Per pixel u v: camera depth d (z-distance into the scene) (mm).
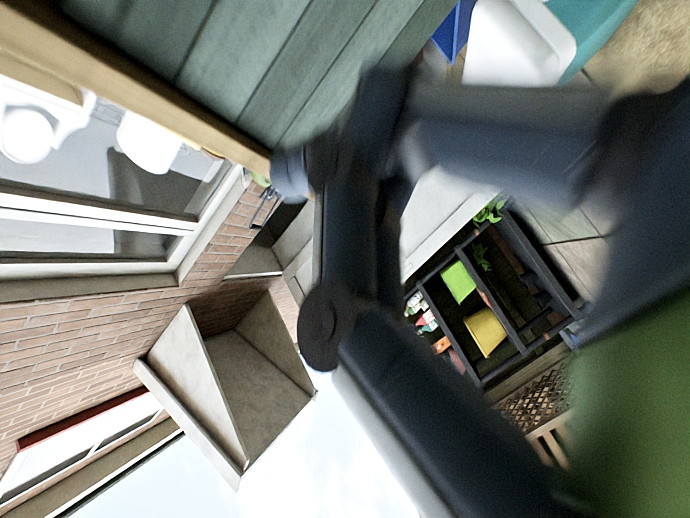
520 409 2265
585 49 637
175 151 544
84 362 1581
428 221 2138
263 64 359
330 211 65
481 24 676
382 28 453
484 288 2195
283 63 378
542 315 2360
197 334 1813
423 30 528
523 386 2453
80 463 2818
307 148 94
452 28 1081
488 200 1955
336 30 396
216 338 2680
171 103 296
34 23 196
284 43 361
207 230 1562
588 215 52
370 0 398
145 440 3571
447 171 68
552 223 1763
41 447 1935
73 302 1200
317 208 70
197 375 1811
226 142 381
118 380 2034
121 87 256
